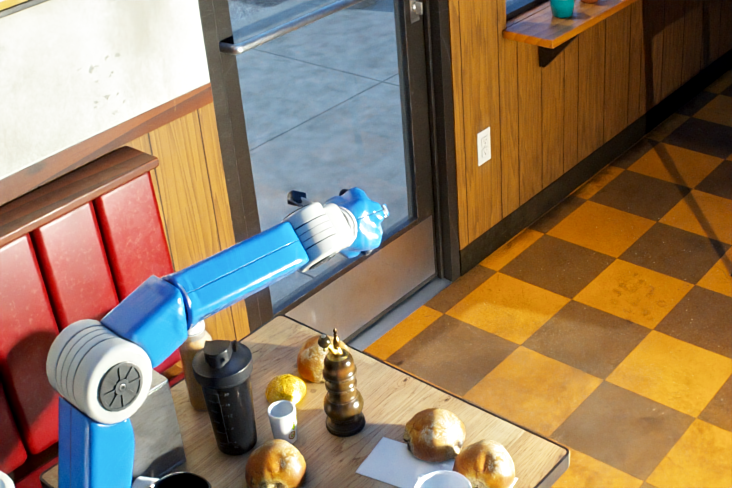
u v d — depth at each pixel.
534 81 3.607
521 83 3.545
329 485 1.662
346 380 1.713
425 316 3.390
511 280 3.530
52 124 2.171
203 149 2.520
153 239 2.332
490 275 3.569
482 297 3.457
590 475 2.691
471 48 3.265
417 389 1.857
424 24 3.137
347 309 3.232
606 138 4.147
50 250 2.131
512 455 1.686
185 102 2.434
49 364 1.183
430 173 3.379
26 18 2.054
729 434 2.771
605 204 3.927
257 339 2.031
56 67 2.140
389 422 1.785
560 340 3.214
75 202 2.124
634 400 2.935
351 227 1.467
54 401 2.215
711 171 4.087
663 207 3.871
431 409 1.711
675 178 4.061
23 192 2.157
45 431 2.212
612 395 2.963
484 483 1.585
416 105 3.225
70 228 2.158
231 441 1.720
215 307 1.260
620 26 3.992
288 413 1.766
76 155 2.237
